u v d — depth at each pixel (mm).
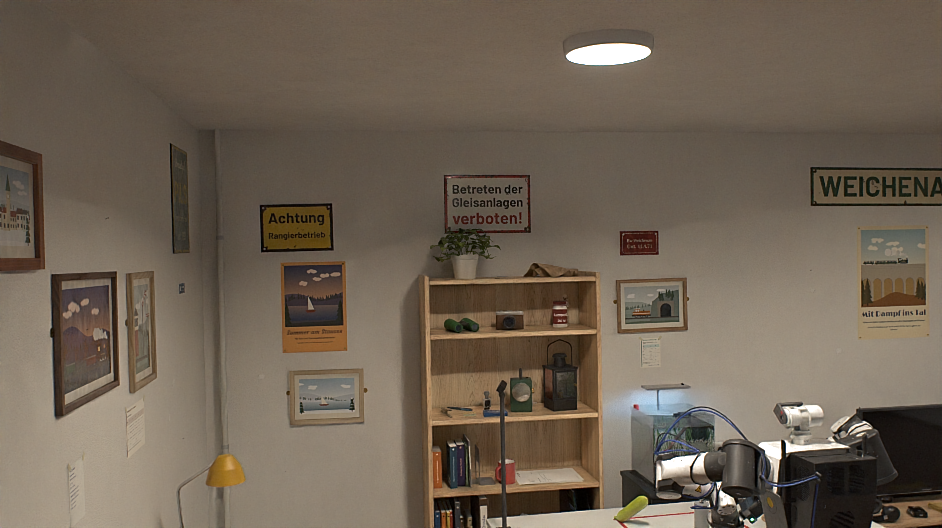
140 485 2499
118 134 2346
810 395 4112
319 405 3717
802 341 4100
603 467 3944
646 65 2506
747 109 3350
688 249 3996
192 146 3465
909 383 4200
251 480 3680
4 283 1548
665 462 2498
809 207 4096
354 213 3736
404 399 3785
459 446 3598
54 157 1828
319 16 1920
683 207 3989
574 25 2041
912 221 4189
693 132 3991
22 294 1633
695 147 3994
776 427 4085
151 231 2714
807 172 4091
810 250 4100
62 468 1834
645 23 2035
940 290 4221
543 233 3879
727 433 4043
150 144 2726
